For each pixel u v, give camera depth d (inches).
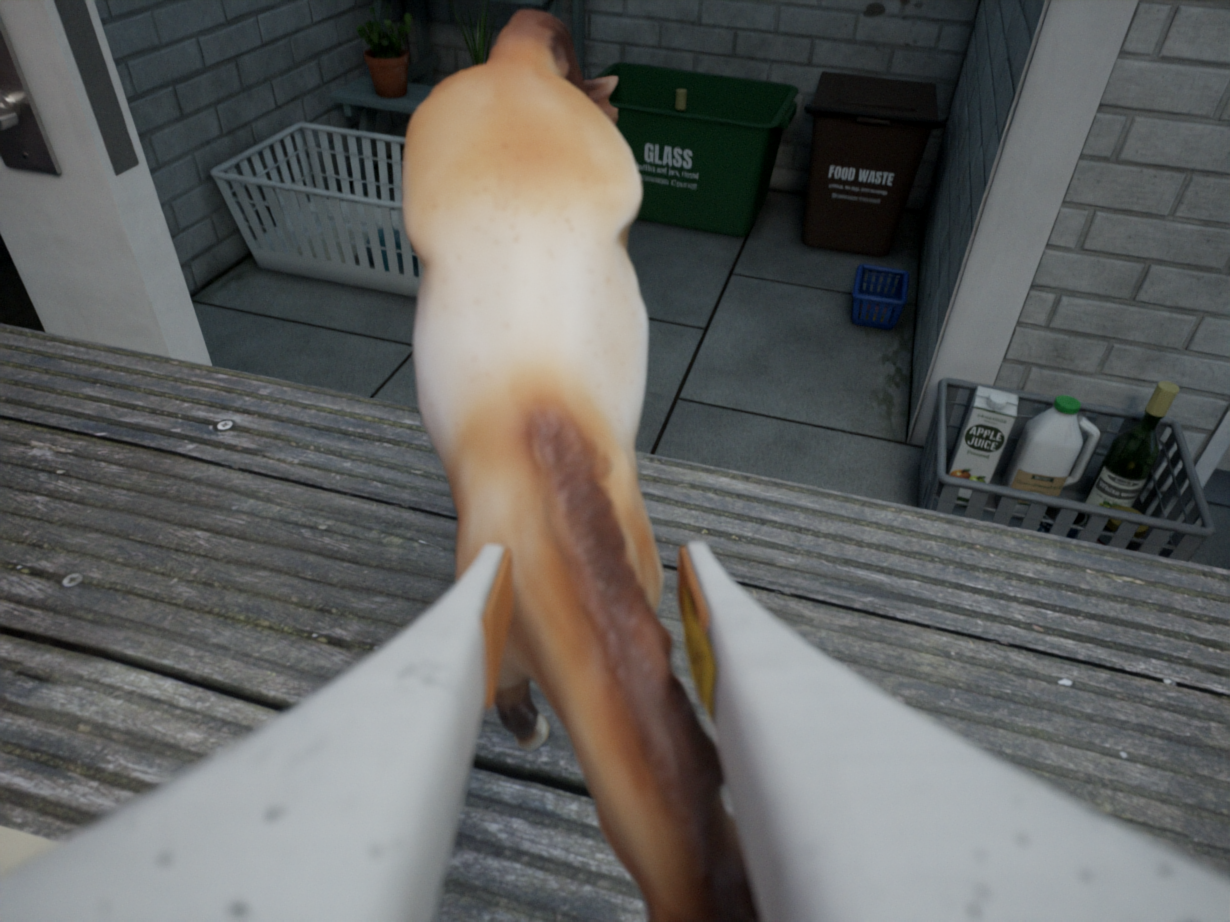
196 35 77.49
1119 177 53.98
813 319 84.62
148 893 2.41
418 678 3.71
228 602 14.93
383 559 15.85
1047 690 14.22
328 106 97.68
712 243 96.73
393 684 3.65
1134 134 52.36
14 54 22.20
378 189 104.25
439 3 106.80
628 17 101.86
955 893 2.41
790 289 89.18
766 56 100.04
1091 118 52.41
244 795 2.87
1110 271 57.48
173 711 13.25
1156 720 13.87
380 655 3.94
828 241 95.87
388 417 19.14
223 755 3.13
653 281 89.31
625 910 11.26
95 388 19.51
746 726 3.49
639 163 95.81
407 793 2.97
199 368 20.28
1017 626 15.25
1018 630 15.18
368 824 2.75
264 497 16.99
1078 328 60.40
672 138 92.68
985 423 59.16
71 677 13.65
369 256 88.52
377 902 2.50
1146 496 66.00
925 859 2.55
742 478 18.03
